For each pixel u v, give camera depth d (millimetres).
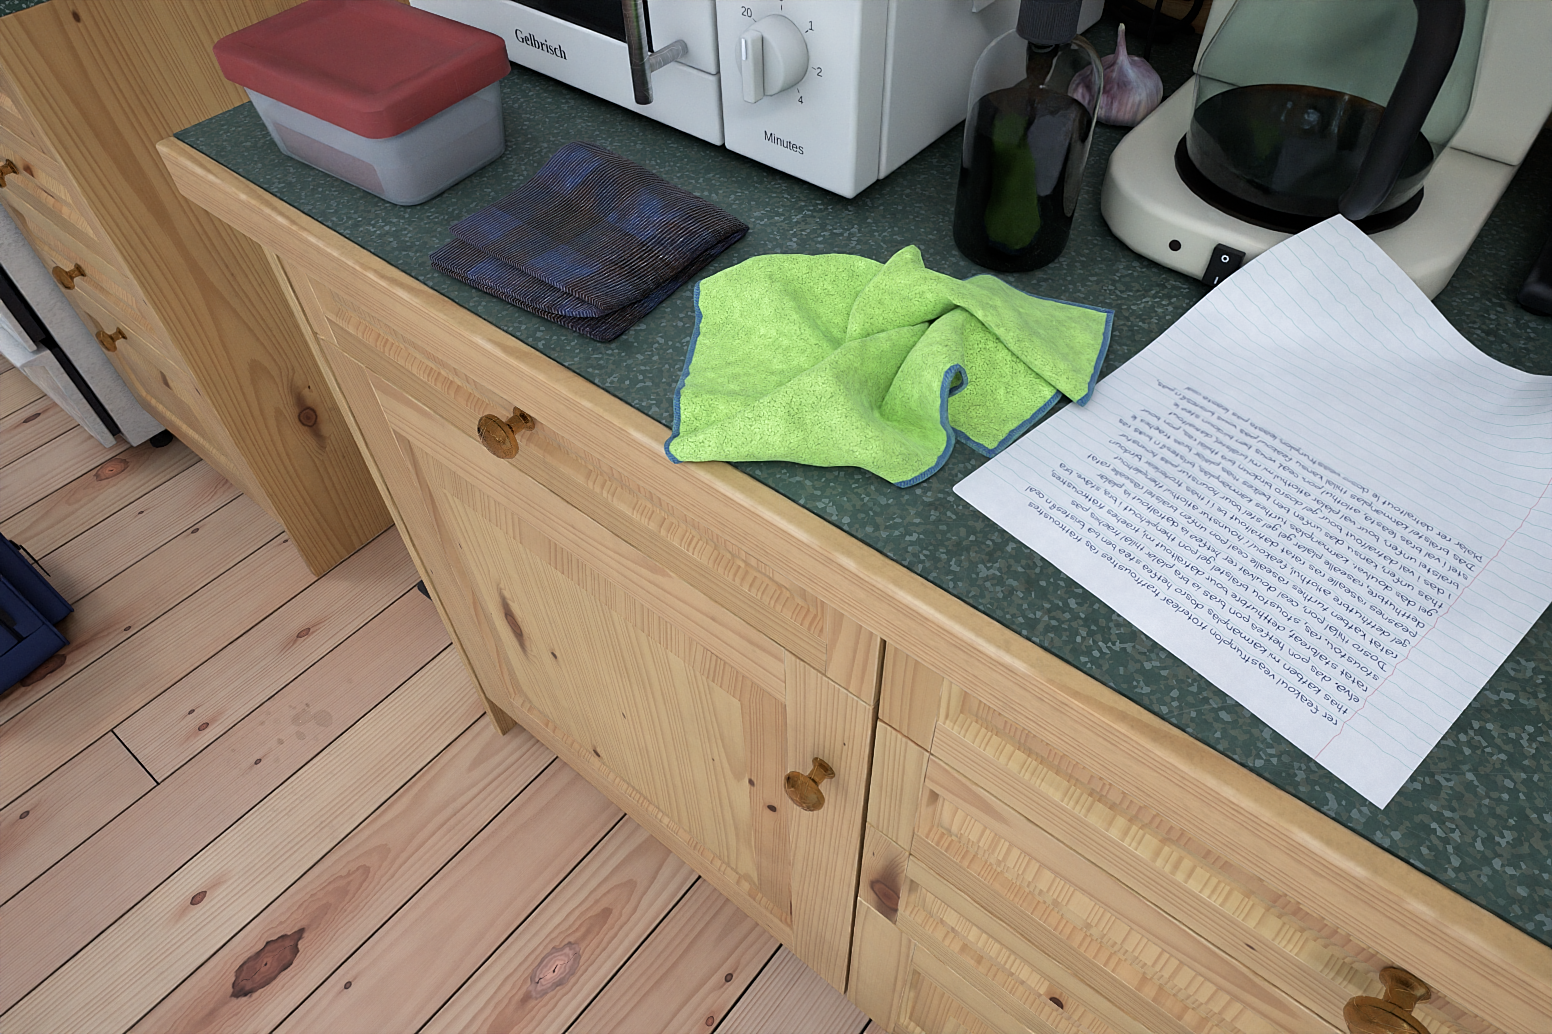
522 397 566
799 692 666
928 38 594
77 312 1557
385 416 880
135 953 1229
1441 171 576
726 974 1198
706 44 613
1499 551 443
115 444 1824
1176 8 784
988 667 425
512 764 1385
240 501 1723
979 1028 861
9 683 1464
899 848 719
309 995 1196
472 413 741
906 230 619
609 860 1293
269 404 1390
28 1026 1177
